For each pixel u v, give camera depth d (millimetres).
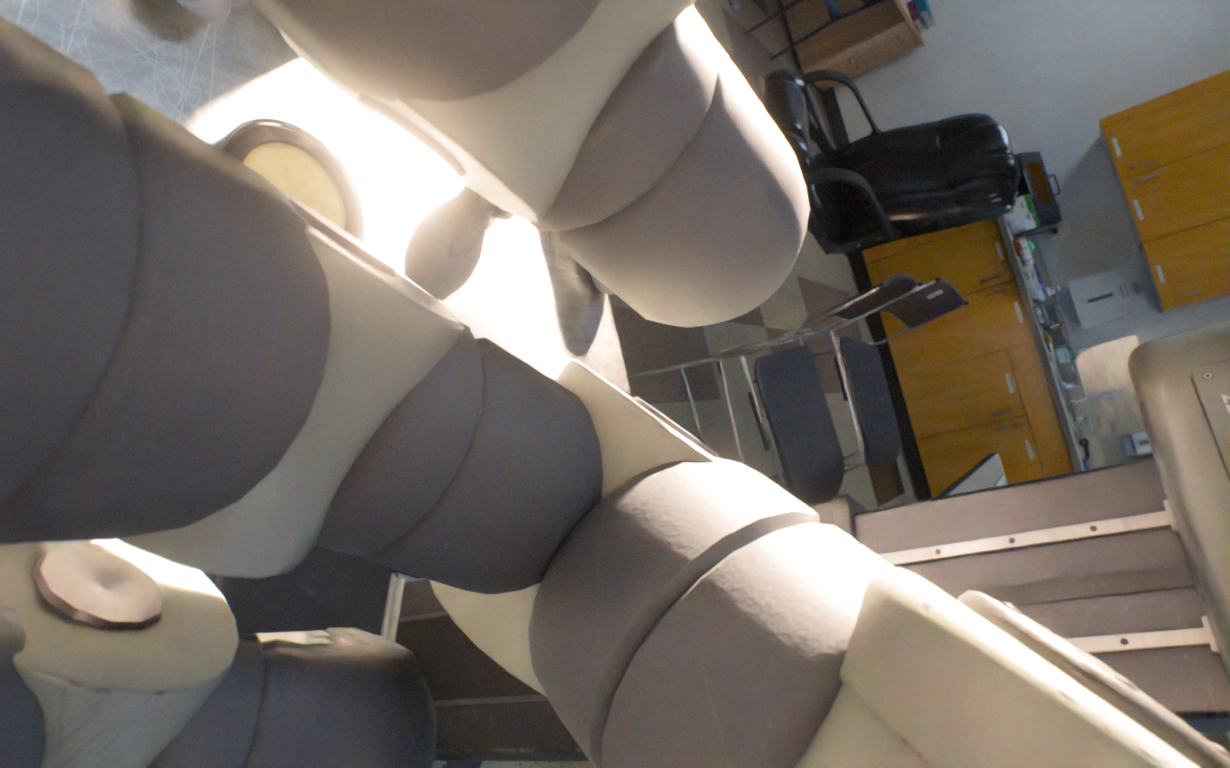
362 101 51
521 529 61
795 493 1893
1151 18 4379
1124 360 4477
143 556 61
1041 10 4683
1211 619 426
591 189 55
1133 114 4163
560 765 1626
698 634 53
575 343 370
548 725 835
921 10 4663
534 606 65
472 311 87
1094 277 4457
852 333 4422
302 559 55
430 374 54
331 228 50
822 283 4193
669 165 55
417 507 55
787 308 3604
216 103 241
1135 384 456
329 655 66
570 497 64
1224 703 518
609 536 61
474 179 55
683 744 50
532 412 62
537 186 50
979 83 4882
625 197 56
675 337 2588
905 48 5035
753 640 51
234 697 57
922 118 5076
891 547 699
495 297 329
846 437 3816
